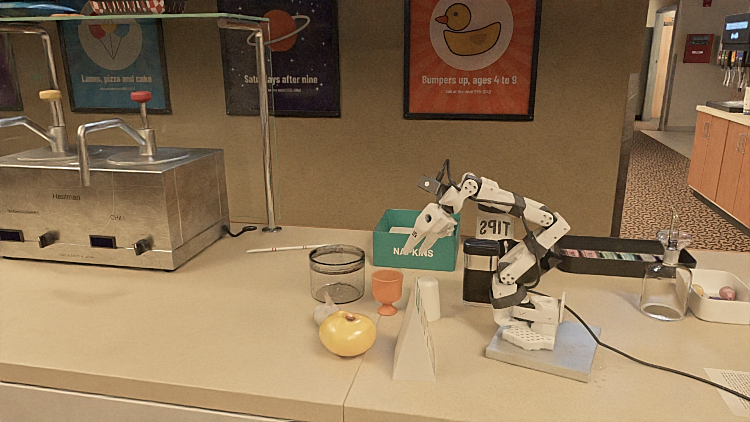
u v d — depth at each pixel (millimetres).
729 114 4507
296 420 857
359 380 882
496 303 949
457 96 2786
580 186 2797
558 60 2650
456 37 2707
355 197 3065
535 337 939
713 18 8926
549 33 2625
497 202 888
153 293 1203
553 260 1229
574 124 2718
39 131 1365
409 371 874
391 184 3001
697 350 961
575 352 922
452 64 2747
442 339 1004
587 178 2778
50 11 1445
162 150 1445
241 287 1229
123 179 1254
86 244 1328
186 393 878
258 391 855
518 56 2673
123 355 959
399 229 1471
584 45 2608
